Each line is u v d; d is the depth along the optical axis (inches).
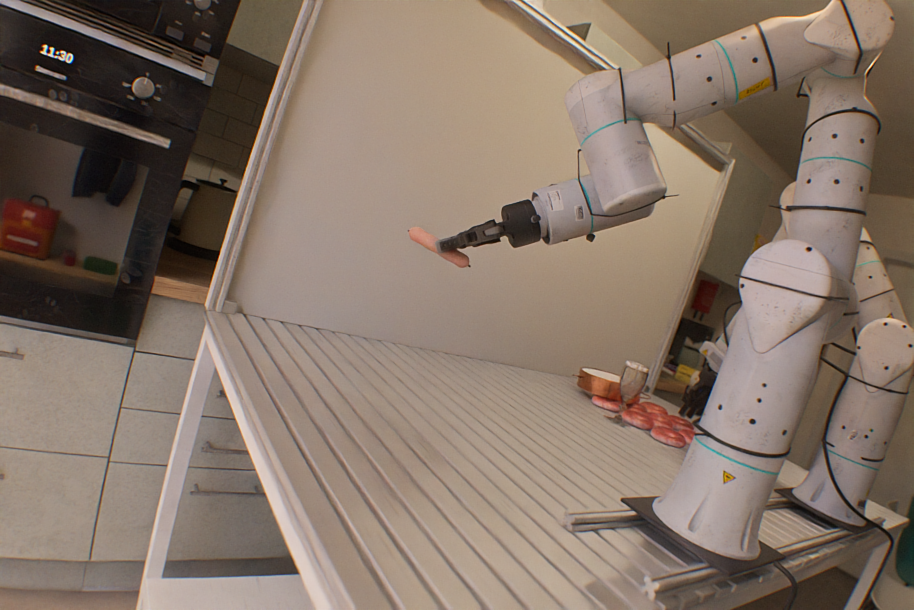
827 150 28.79
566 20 92.33
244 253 44.69
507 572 20.52
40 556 44.10
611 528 28.16
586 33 79.44
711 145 74.18
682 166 73.11
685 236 77.23
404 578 18.04
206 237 59.91
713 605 25.34
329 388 34.73
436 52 49.64
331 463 24.65
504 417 41.78
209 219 59.84
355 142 47.58
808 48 27.69
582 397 60.04
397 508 22.67
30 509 42.91
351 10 44.48
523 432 39.72
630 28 101.48
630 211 32.71
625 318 74.21
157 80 40.64
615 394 58.87
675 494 28.75
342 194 48.09
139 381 46.39
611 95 30.71
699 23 91.47
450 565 20.16
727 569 24.41
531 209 33.78
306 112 44.64
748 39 28.56
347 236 49.31
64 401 42.97
